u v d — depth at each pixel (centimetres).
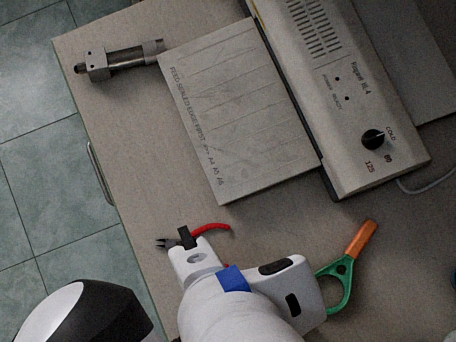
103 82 73.5
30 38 158.6
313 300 40.5
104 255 145.9
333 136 61.6
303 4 64.2
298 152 66.0
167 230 69.3
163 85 72.6
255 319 32.0
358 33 63.5
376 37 67.5
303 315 40.4
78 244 147.1
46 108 154.5
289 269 39.5
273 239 67.9
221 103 67.9
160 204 70.0
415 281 65.5
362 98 61.7
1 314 145.9
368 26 67.8
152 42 70.5
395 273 65.9
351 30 63.3
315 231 67.6
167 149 71.1
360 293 65.9
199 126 67.7
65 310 29.1
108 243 146.4
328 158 62.8
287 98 67.2
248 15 70.8
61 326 28.1
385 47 67.1
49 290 145.7
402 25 67.4
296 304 39.8
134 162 71.3
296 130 66.5
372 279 66.0
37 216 149.5
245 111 67.5
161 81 72.8
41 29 158.7
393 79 66.4
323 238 67.4
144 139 71.7
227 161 66.6
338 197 64.6
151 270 68.7
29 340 28.9
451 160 67.5
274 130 66.7
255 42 68.8
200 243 49.5
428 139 68.2
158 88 72.6
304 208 68.2
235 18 73.3
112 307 29.3
